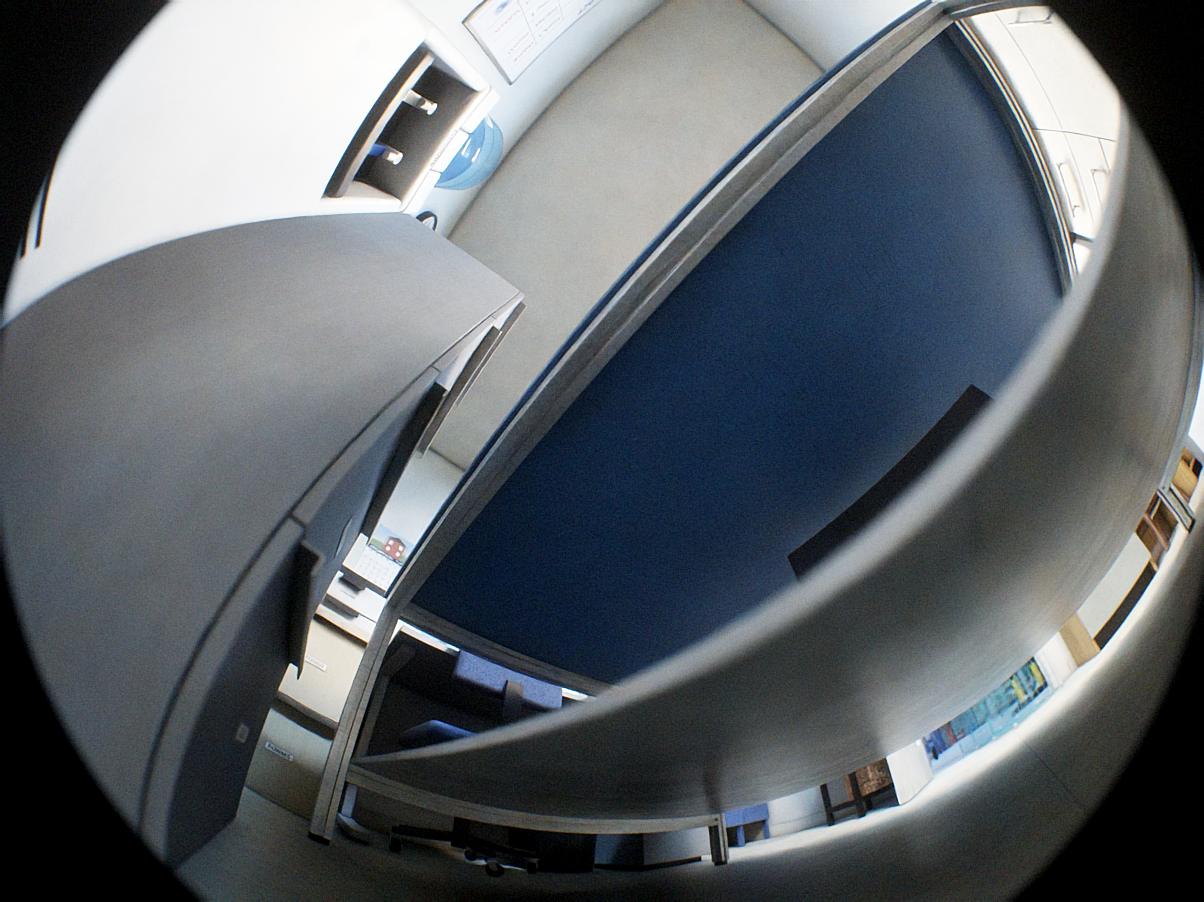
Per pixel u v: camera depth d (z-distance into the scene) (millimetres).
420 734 820
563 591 819
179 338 205
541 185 1811
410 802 469
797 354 541
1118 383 55
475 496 632
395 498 2158
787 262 470
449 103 467
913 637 127
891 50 236
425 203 1353
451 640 880
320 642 851
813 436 617
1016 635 195
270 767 445
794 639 111
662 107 1569
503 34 708
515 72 989
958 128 300
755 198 389
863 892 117
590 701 151
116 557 84
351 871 194
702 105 1550
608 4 908
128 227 83
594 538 731
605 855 870
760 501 689
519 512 696
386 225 759
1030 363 66
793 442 623
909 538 87
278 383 292
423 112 470
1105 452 76
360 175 502
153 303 183
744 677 125
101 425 101
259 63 99
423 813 941
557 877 595
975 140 301
